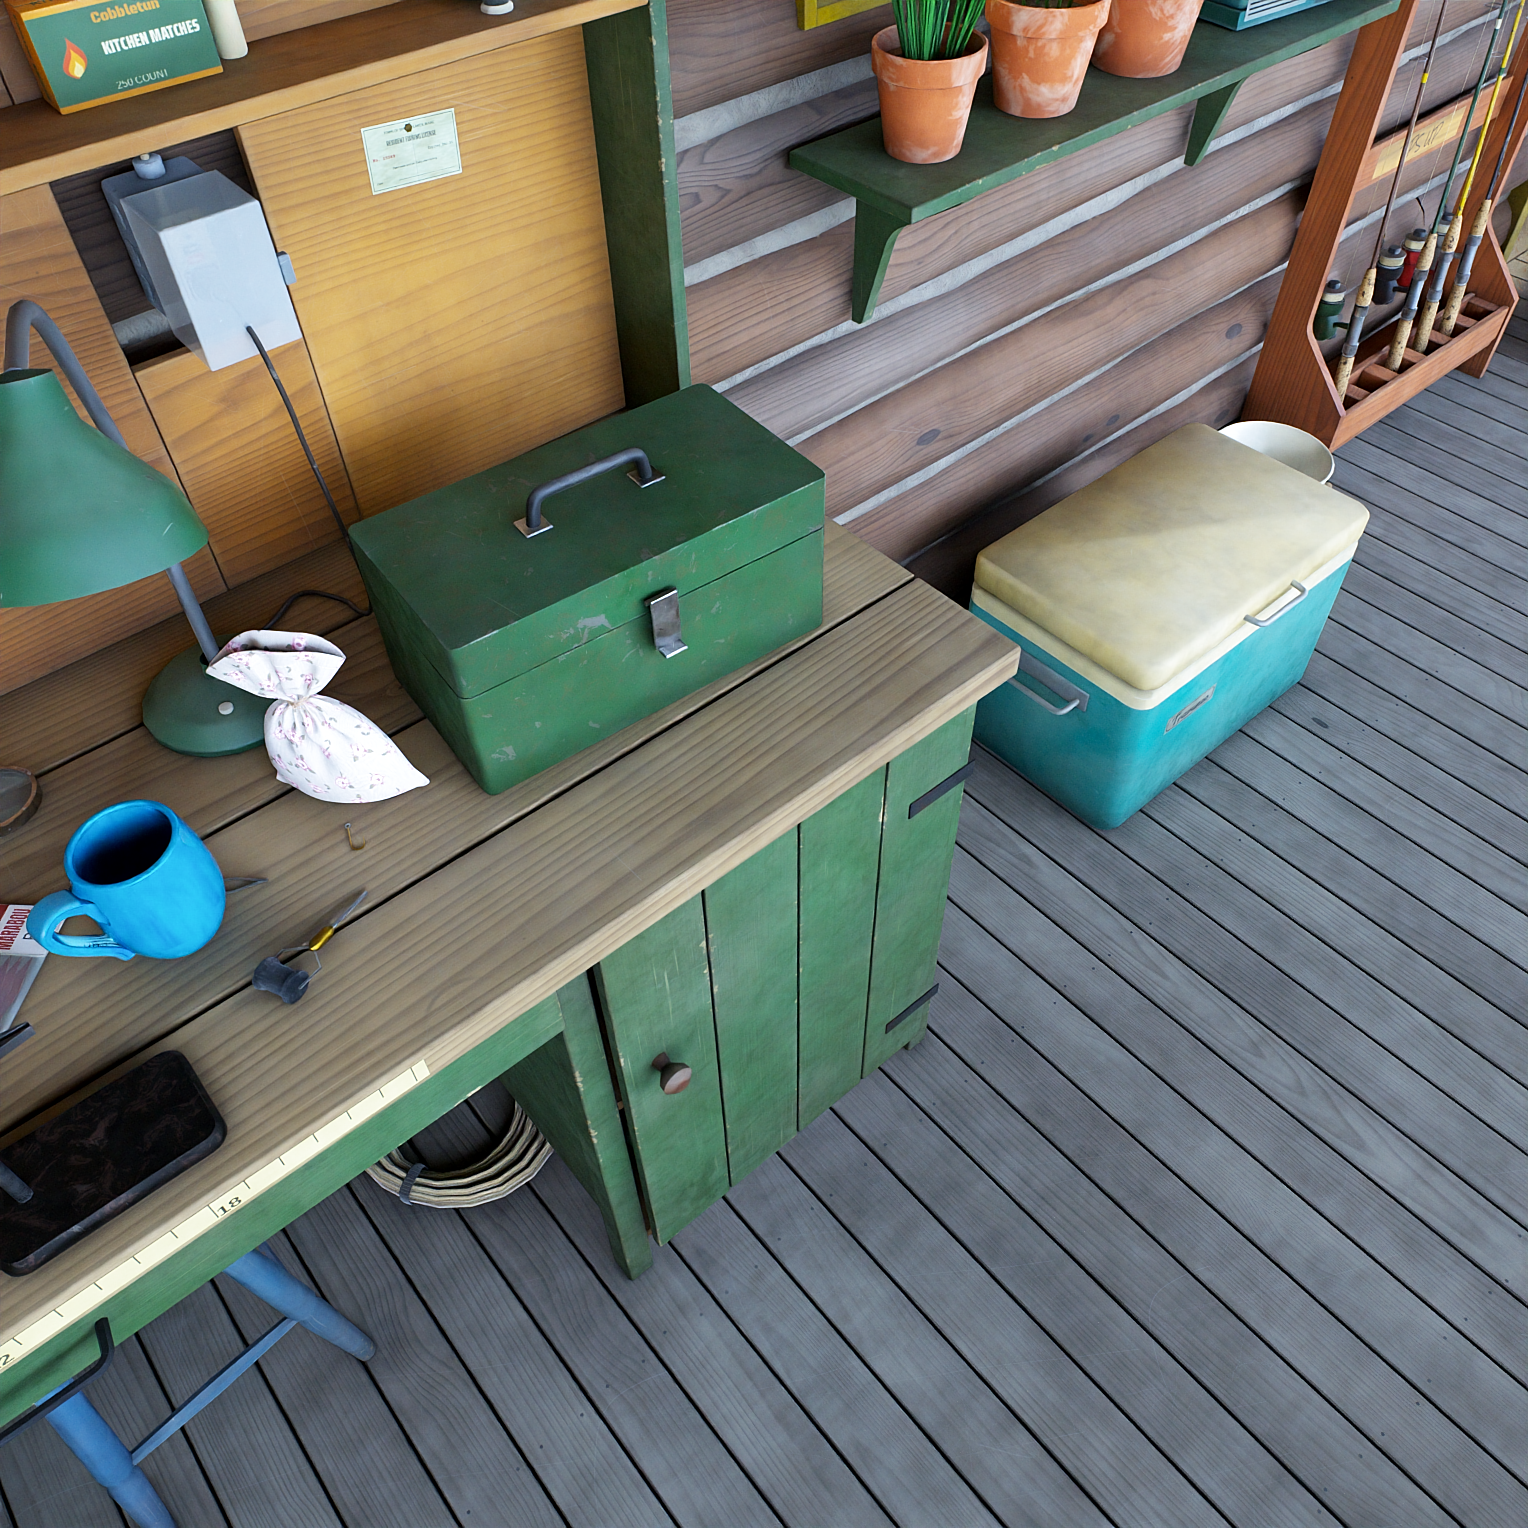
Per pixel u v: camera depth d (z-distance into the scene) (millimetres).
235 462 1158
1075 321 2051
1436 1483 1377
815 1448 1412
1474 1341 1475
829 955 1317
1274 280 2455
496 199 1181
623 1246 1455
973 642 1160
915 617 1184
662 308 1272
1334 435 2458
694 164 1376
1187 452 2064
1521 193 2981
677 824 1022
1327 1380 1449
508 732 1008
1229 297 2393
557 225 1241
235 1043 895
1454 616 2318
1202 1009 1777
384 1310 1523
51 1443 1432
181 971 937
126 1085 857
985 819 2017
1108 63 1537
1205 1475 1386
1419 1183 1602
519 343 1290
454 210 1159
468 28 977
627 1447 1417
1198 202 2050
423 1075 903
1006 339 1984
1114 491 1997
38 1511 1386
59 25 845
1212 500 1976
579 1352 1486
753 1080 1374
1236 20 1622
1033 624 1873
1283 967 1821
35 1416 809
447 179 1138
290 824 1030
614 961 1031
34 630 1122
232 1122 854
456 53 969
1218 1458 1397
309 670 937
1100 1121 1667
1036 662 1895
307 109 1024
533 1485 1393
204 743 1074
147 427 1086
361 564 1030
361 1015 908
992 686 1161
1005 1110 1681
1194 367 2373
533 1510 1377
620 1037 1113
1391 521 2509
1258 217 2259
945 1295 1521
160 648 1177
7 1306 775
